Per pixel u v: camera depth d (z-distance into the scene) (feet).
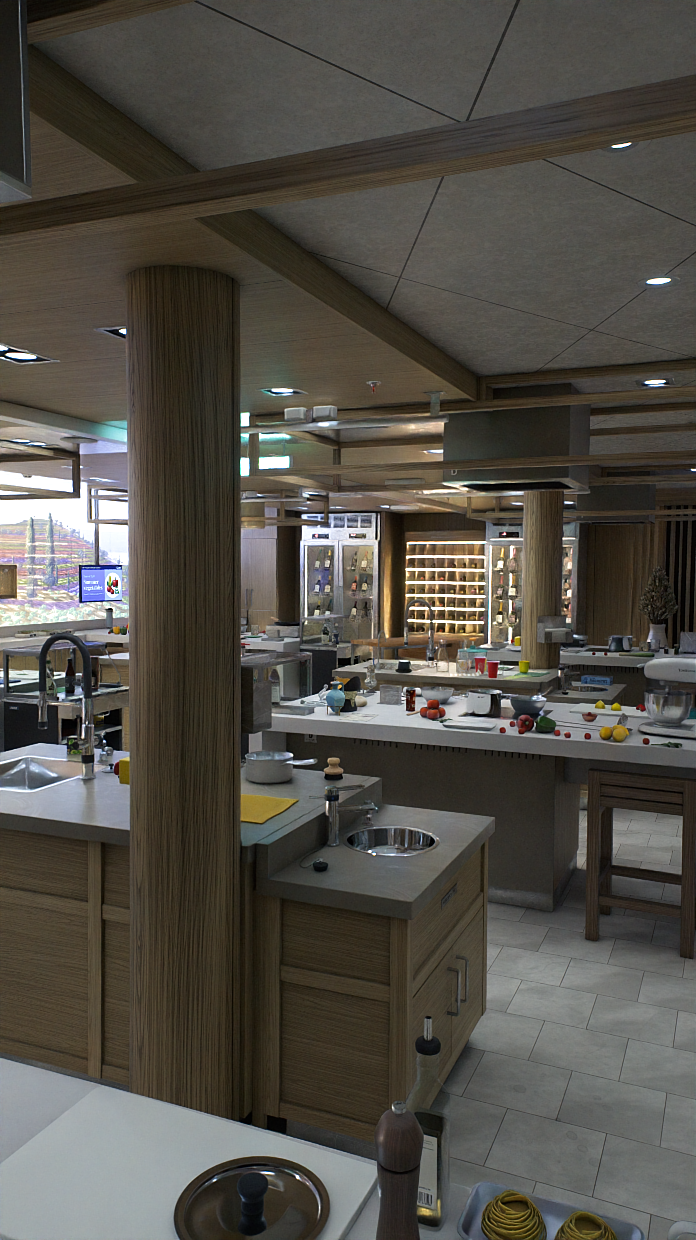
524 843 14.903
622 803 13.483
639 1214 8.043
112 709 19.387
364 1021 8.425
